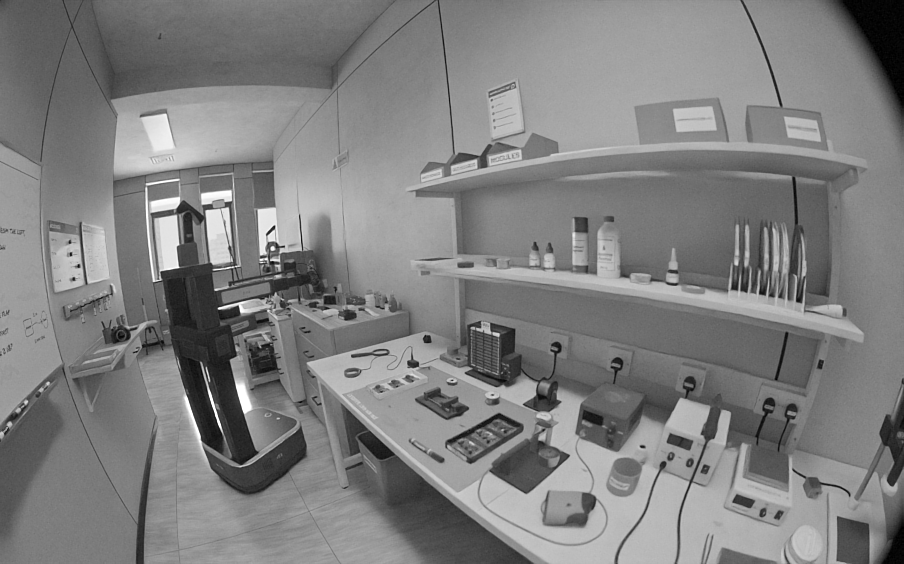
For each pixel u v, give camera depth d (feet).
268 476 5.151
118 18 2.433
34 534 0.941
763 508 0.980
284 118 10.742
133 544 2.918
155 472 5.114
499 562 3.553
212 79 5.722
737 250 1.409
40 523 1.119
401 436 2.854
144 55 4.045
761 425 1.611
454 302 5.260
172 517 4.026
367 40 5.747
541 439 2.607
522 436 2.681
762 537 0.861
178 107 7.286
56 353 2.537
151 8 2.722
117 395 4.677
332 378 4.206
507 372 3.550
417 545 4.014
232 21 4.245
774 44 0.751
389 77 5.415
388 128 5.803
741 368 1.933
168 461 5.569
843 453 0.777
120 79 4.233
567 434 2.613
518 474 2.180
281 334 7.948
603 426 2.312
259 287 5.625
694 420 1.791
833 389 1.022
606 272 2.585
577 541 1.501
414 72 4.804
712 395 2.168
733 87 1.374
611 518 1.600
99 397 3.781
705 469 1.532
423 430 2.930
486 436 2.713
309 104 9.189
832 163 0.578
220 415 4.521
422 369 4.330
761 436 1.707
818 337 0.898
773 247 1.194
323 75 7.353
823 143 0.603
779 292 1.209
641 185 2.519
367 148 6.597
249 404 8.462
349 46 6.416
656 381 2.693
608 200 2.864
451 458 2.494
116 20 2.449
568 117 2.948
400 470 4.765
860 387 0.716
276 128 11.656
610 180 2.784
